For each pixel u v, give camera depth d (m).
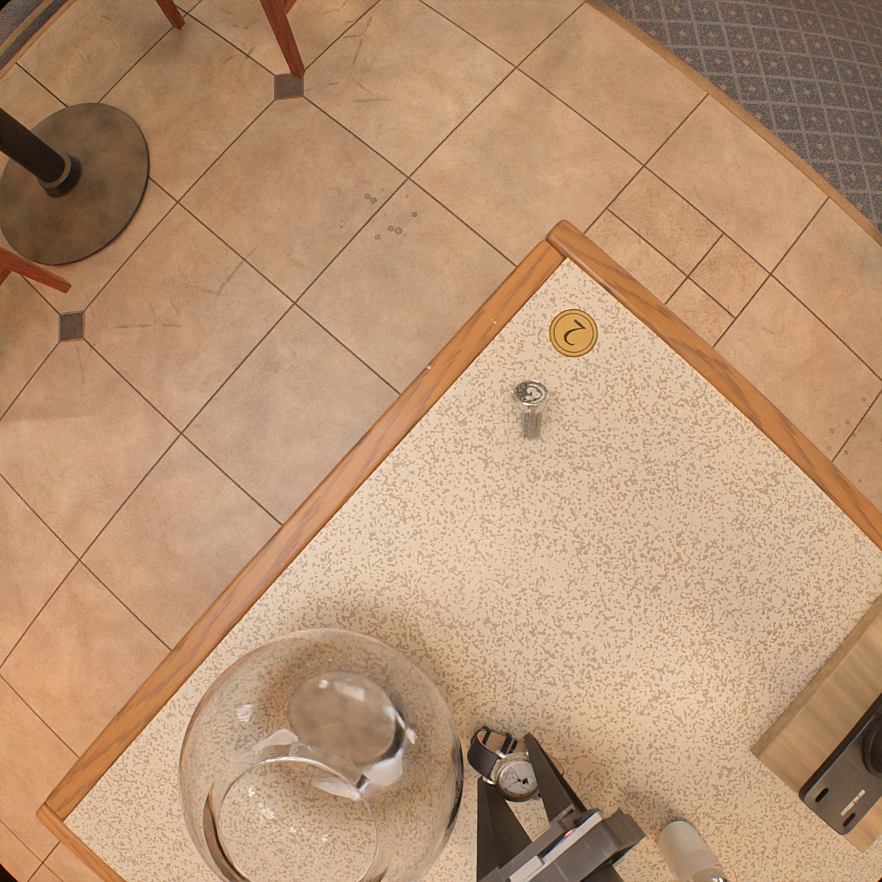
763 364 1.195
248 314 1.209
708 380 0.445
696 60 1.233
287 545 0.438
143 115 1.236
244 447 1.194
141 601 1.179
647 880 0.422
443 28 1.240
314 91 1.234
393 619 0.435
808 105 1.226
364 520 0.439
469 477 0.440
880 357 1.194
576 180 1.218
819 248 1.207
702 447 0.440
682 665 0.431
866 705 0.412
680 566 0.435
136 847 0.426
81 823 0.427
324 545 0.438
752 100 1.227
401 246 1.213
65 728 1.165
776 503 0.437
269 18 1.034
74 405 1.202
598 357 0.444
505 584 0.436
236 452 1.194
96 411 1.201
